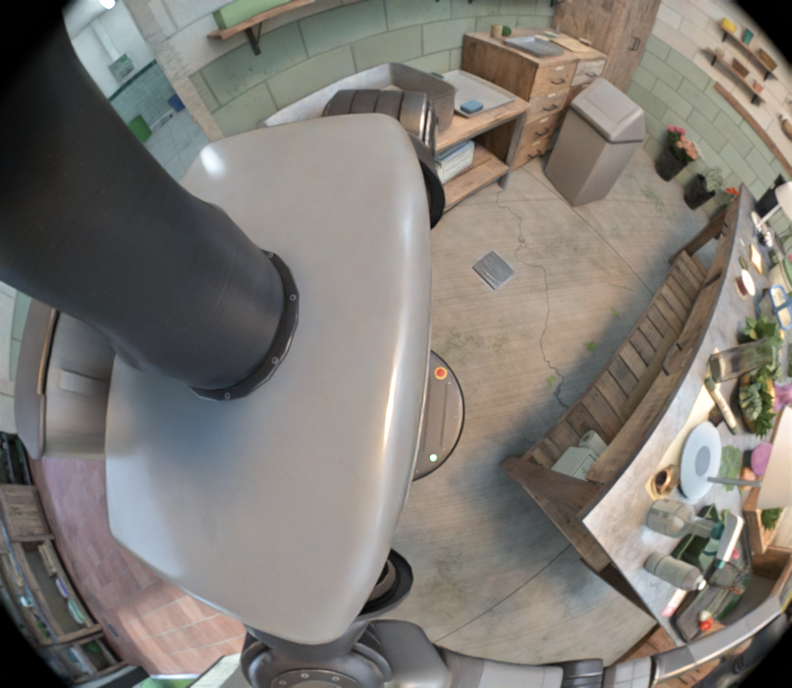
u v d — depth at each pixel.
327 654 0.105
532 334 1.459
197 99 0.635
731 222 0.701
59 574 0.868
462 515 1.263
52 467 1.418
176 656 0.945
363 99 0.206
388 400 0.100
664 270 1.498
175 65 0.458
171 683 0.789
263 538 0.089
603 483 0.537
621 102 0.900
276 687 0.087
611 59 0.992
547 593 1.094
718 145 1.039
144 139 2.501
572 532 1.000
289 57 0.726
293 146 0.138
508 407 1.378
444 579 1.177
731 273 0.544
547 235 1.602
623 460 0.530
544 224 1.623
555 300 1.496
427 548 1.230
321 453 0.097
